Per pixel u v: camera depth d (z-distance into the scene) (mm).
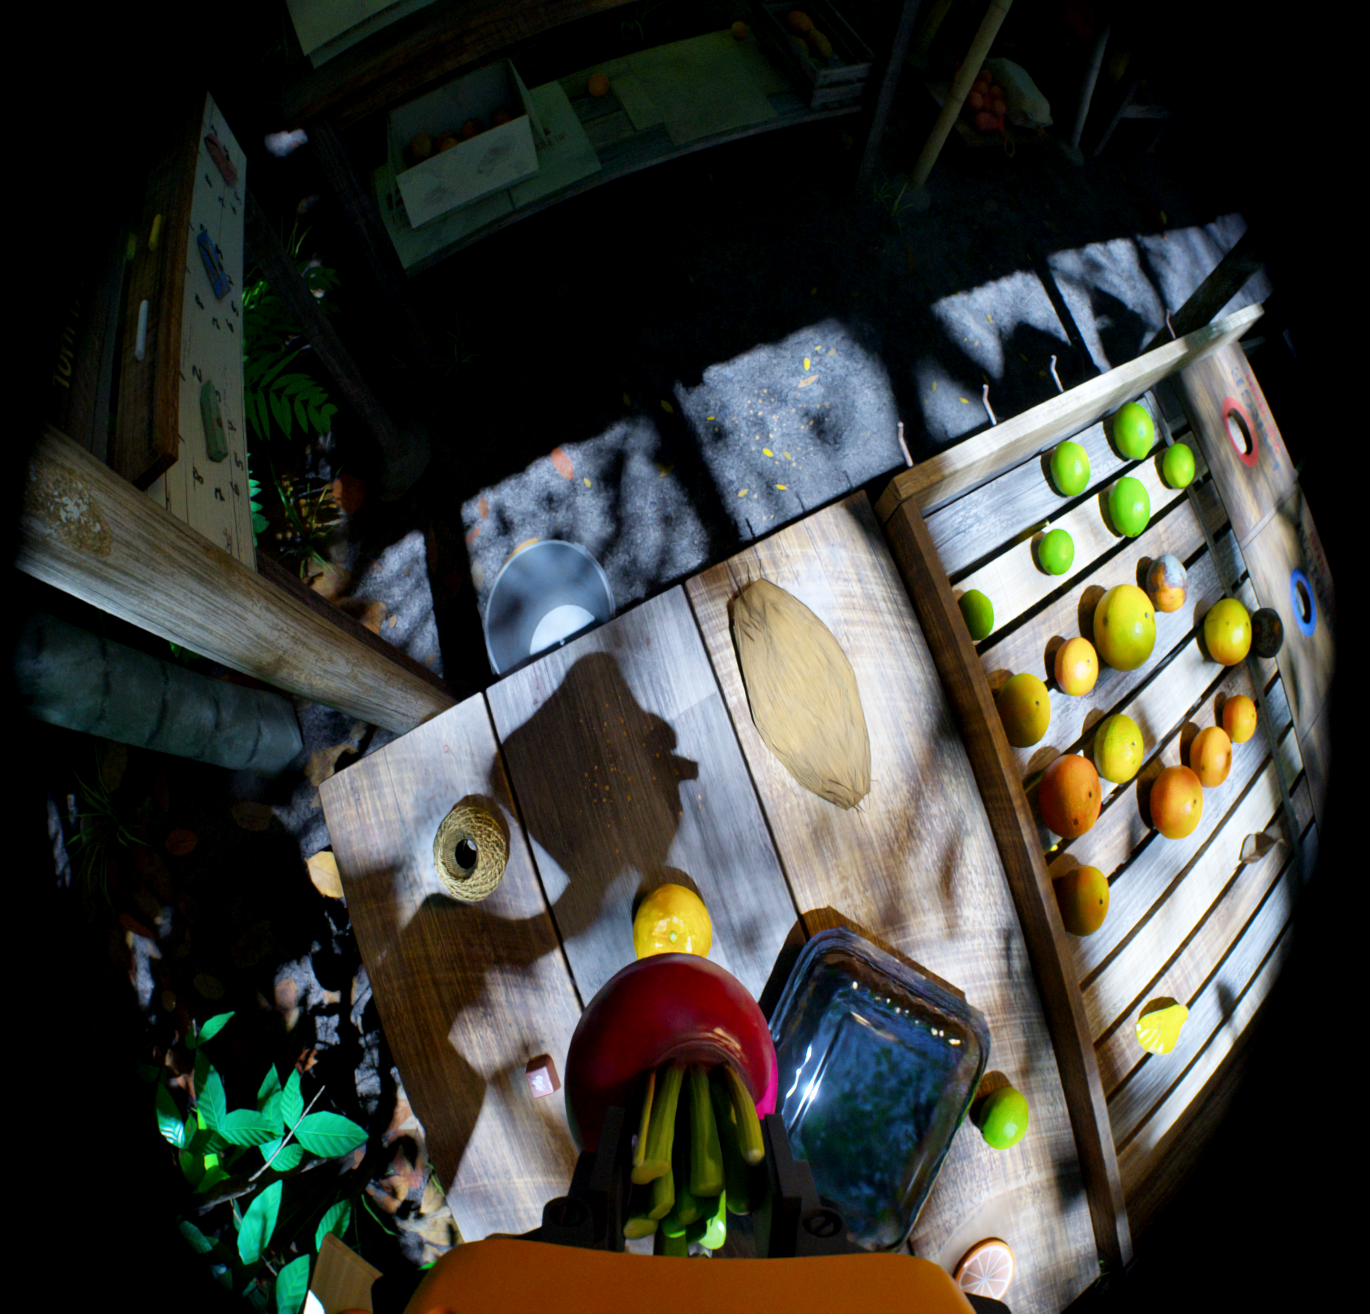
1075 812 492
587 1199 123
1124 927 527
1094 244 1699
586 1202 114
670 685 550
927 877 518
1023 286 1634
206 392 485
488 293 1592
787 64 1387
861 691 551
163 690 775
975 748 526
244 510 548
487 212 1323
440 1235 1006
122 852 984
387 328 1576
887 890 517
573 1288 74
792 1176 122
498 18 814
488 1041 487
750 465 1489
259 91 1560
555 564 1251
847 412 1522
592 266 1607
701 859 545
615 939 508
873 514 583
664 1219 134
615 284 1594
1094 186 1770
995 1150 465
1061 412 553
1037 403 1547
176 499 419
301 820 1164
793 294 1593
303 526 1332
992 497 618
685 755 538
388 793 528
